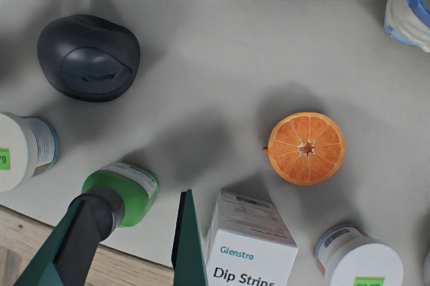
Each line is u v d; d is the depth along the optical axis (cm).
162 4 34.5
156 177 35.7
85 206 13.2
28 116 33.2
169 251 36.2
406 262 36.1
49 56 29.3
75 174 35.7
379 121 35.1
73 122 35.4
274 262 23.9
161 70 35.0
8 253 129.2
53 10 34.6
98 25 33.1
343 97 35.0
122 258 36.2
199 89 35.1
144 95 35.1
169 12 34.6
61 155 35.6
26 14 34.6
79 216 12.5
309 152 35.3
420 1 23.0
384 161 35.4
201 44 34.8
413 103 35.0
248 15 34.6
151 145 35.5
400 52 34.6
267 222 28.0
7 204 36.0
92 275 36.4
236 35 34.7
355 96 35.0
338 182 35.6
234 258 23.9
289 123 32.9
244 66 34.9
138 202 28.2
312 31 34.6
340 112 35.1
